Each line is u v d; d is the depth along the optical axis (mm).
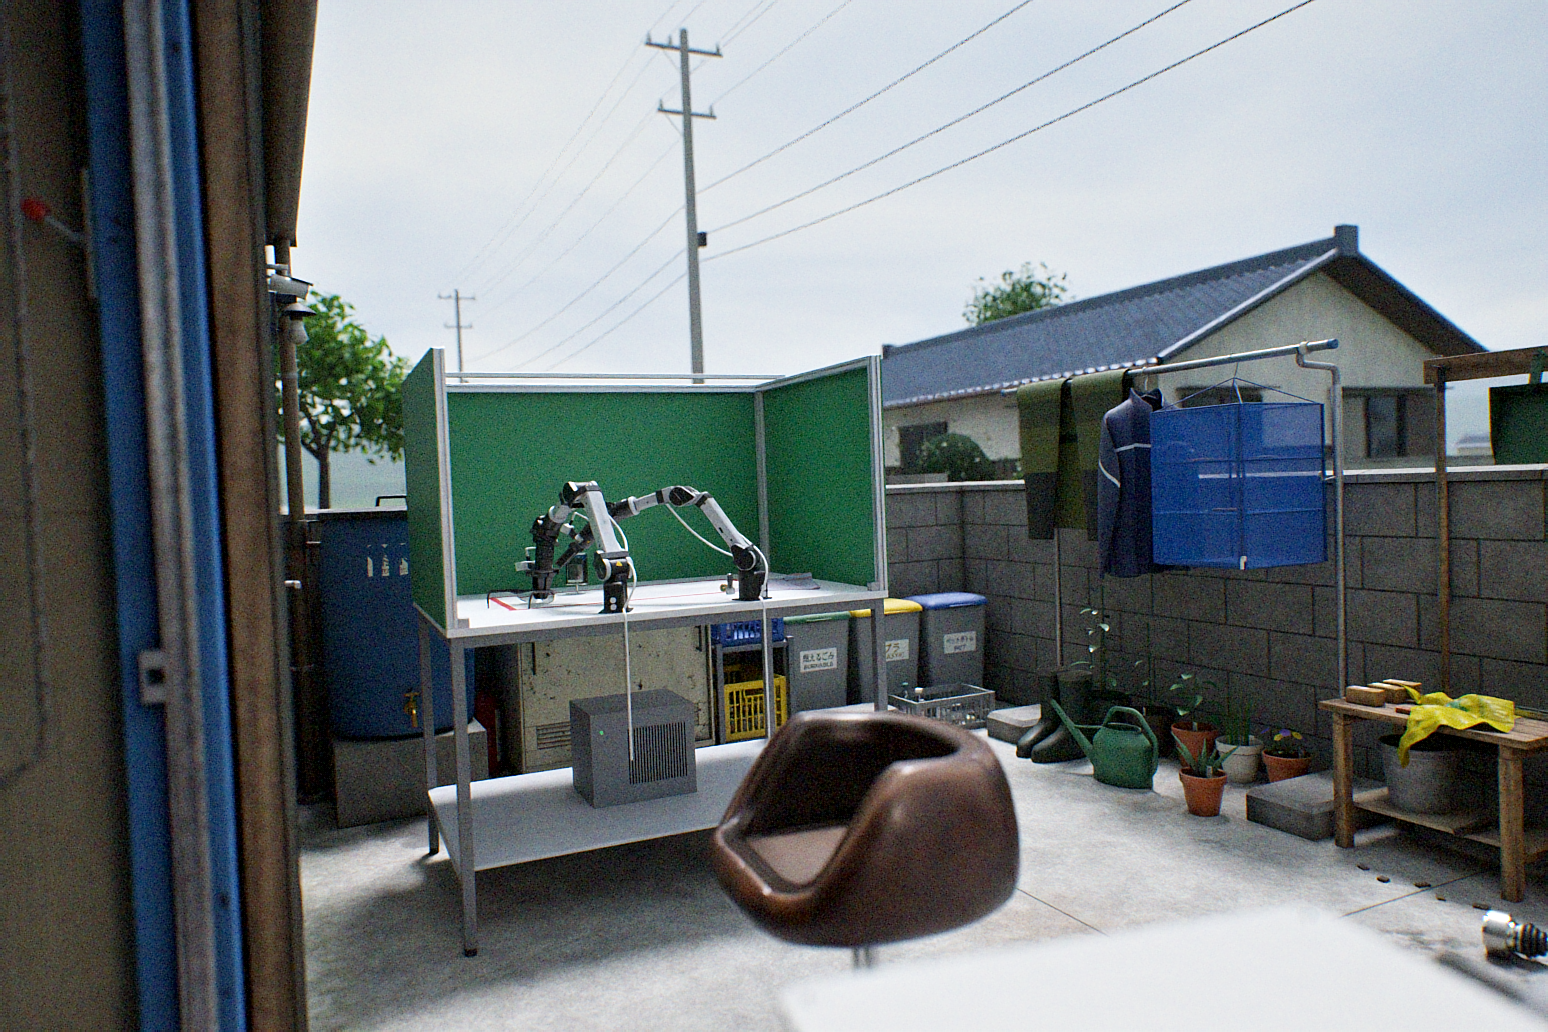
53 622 1533
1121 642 4870
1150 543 4143
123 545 1462
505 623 2841
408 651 4047
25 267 1514
